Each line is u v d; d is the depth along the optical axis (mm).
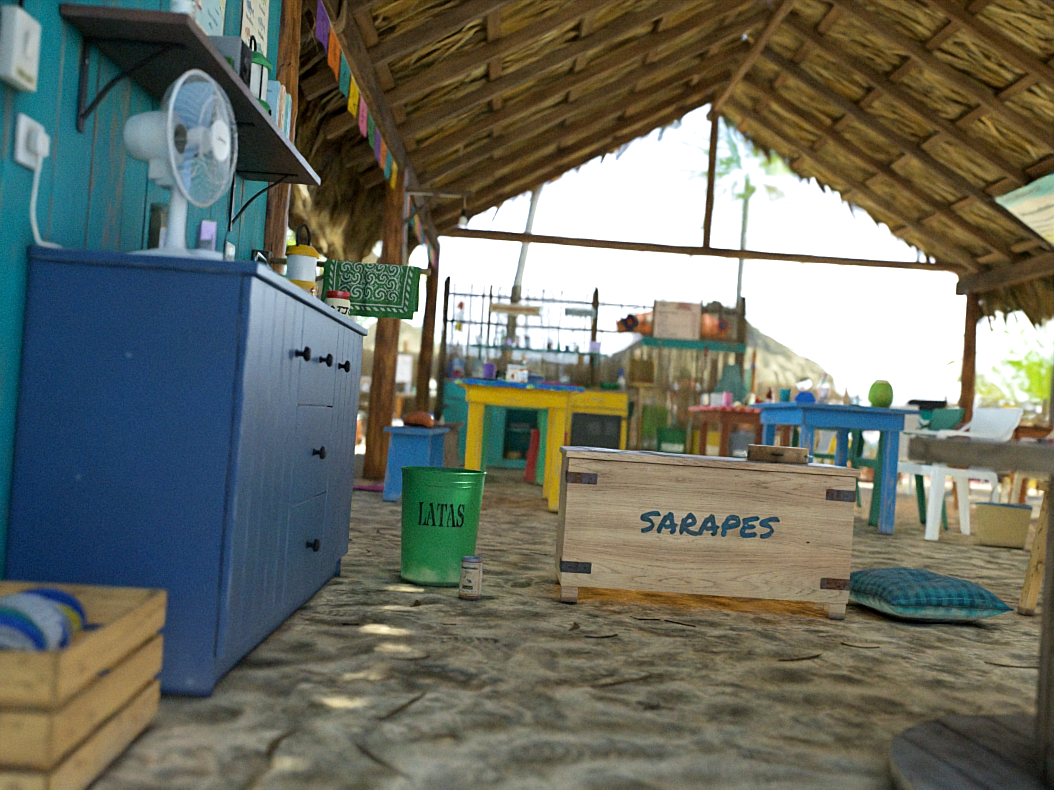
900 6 7597
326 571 2976
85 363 1791
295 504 2327
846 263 10821
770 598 2966
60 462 1787
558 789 1468
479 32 6275
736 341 10779
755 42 8943
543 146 9184
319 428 2542
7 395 1753
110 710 1393
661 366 10760
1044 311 10152
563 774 1531
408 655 2186
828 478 2978
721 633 2662
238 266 1791
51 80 1834
